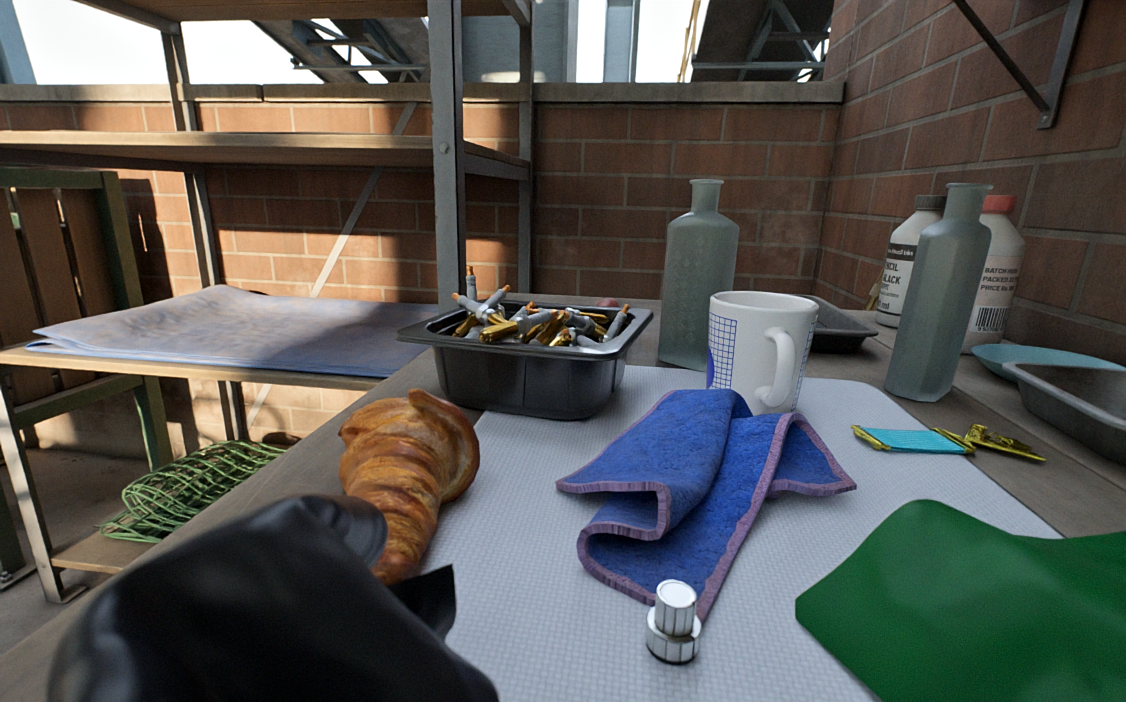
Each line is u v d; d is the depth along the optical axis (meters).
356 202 1.590
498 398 0.403
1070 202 0.611
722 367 0.424
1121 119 0.552
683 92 1.369
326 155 1.107
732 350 0.413
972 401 0.472
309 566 0.106
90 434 1.981
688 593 0.197
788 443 0.325
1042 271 0.646
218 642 0.099
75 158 1.262
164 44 1.509
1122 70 0.555
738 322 0.404
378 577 0.220
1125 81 0.551
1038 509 0.306
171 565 0.097
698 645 0.197
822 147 1.370
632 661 0.196
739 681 0.189
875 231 1.104
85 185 1.486
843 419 0.419
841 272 1.270
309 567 0.106
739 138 1.392
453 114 0.847
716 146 1.406
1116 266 0.547
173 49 1.539
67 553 1.282
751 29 5.554
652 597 0.222
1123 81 0.553
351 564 0.113
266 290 1.713
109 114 1.627
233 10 1.394
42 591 1.326
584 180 1.478
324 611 0.104
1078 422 0.387
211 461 1.727
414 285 1.635
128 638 0.089
